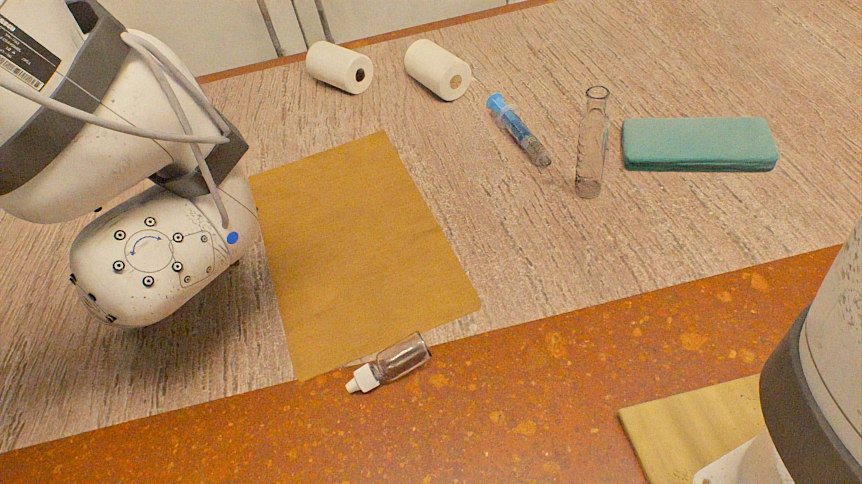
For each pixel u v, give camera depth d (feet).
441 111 2.188
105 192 0.987
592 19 2.496
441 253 1.686
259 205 1.955
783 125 1.859
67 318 1.732
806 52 2.109
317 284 1.676
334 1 2.894
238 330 1.607
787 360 0.432
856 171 1.679
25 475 1.399
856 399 0.351
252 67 2.649
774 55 2.125
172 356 1.578
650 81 2.126
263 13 2.735
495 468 1.248
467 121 2.120
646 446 1.201
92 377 1.568
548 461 1.242
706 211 1.657
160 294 1.103
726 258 1.535
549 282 1.565
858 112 1.849
